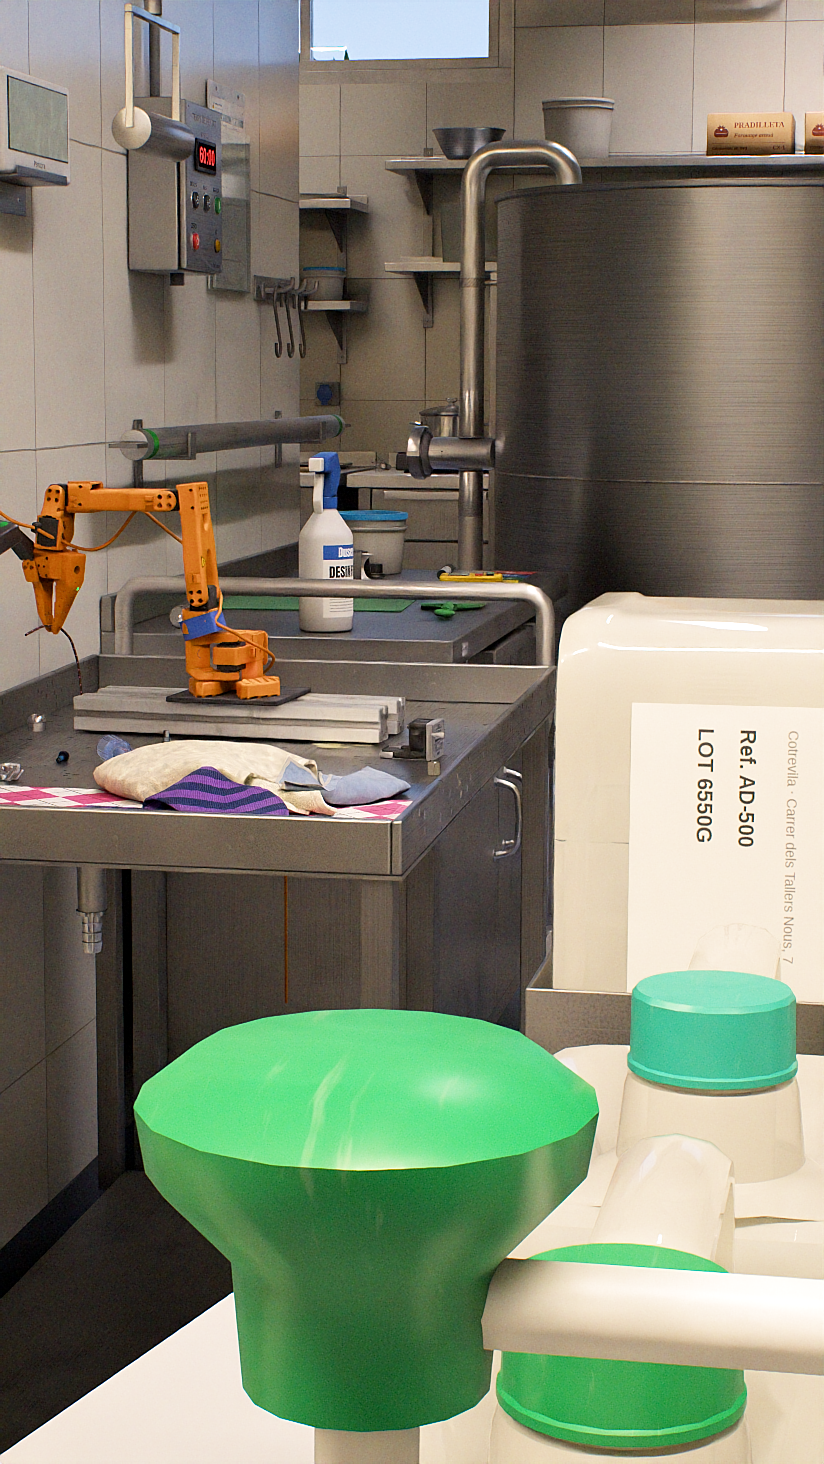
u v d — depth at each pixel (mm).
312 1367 215
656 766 916
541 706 3086
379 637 3461
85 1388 2690
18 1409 2636
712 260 4560
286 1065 216
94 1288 2982
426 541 8406
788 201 4529
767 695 906
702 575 4641
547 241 4755
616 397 4670
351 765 2792
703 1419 435
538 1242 644
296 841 2251
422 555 7852
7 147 2959
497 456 5043
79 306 3391
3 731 2990
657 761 915
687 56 8117
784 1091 653
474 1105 209
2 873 3164
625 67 8159
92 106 3420
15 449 3163
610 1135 707
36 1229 3328
